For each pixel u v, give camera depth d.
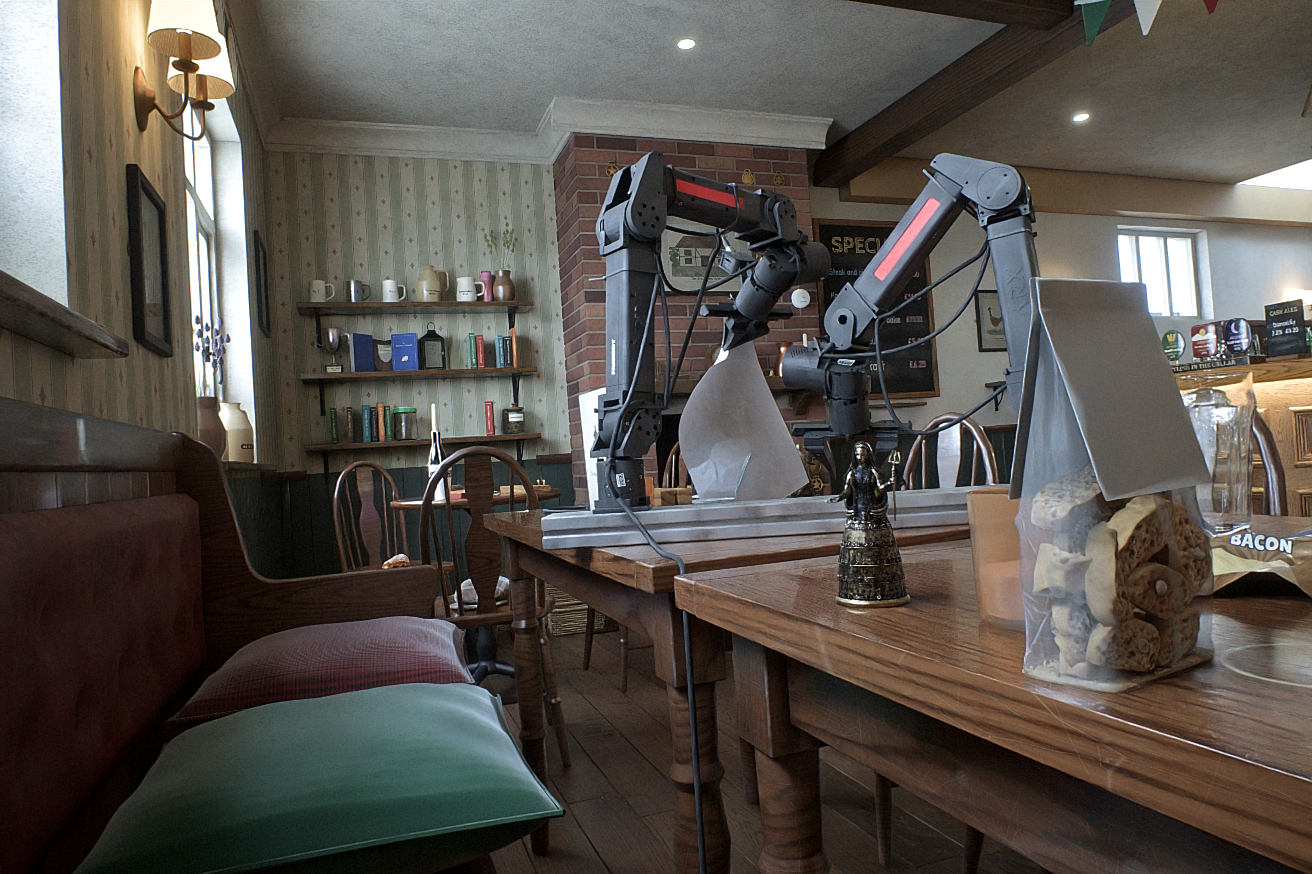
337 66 3.728
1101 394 0.358
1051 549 0.363
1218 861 0.329
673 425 4.910
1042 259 6.020
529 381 4.712
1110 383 0.363
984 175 1.029
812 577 0.686
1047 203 5.877
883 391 1.121
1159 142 5.474
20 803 0.667
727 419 1.386
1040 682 0.360
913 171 5.494
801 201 4.788
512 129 4.594
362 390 4.407
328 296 4.368
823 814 1.880
